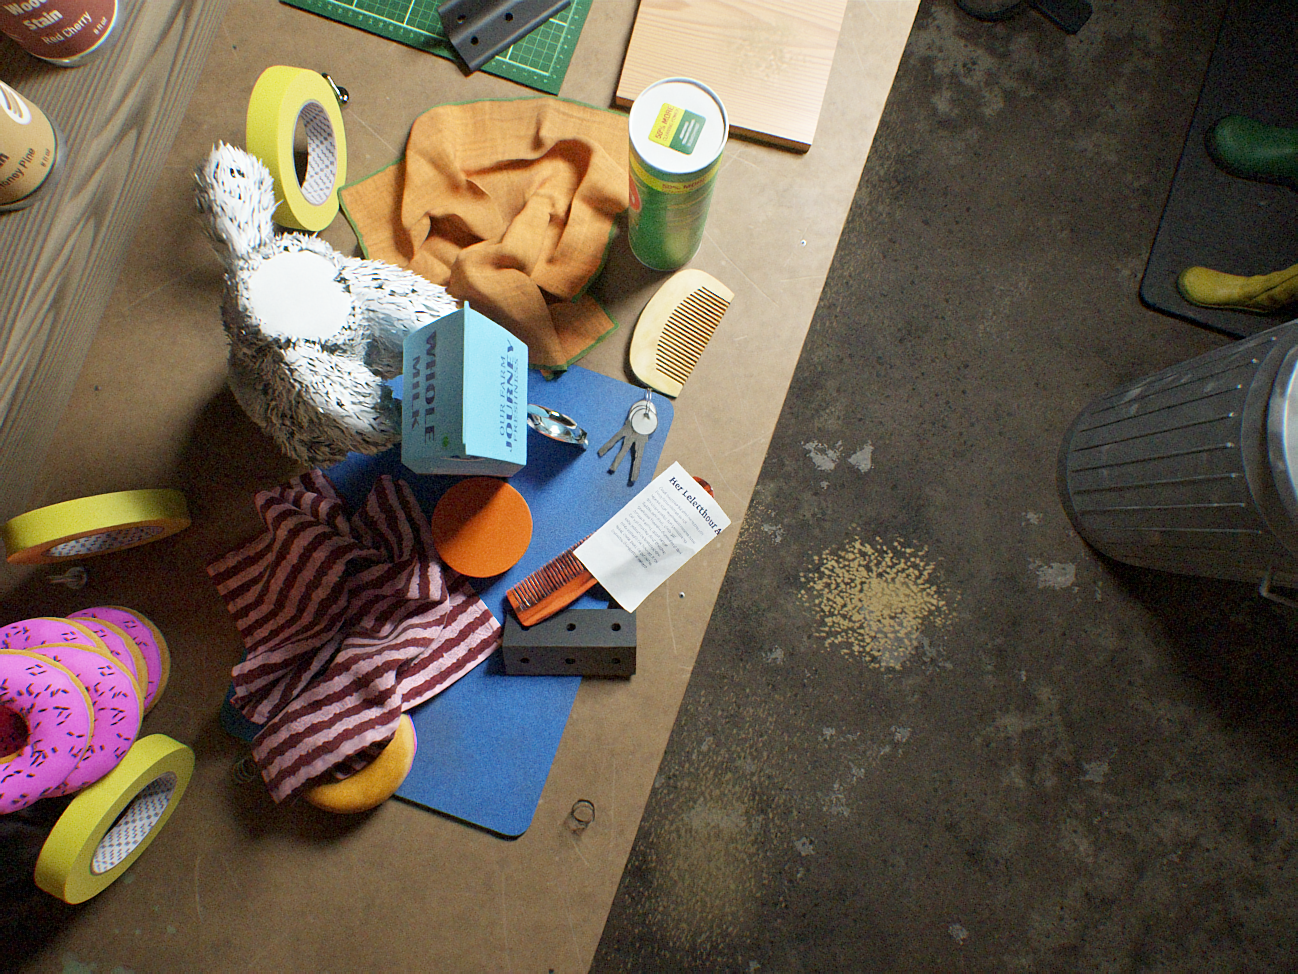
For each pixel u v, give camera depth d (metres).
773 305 0.656
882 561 1.537
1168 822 1.501
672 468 0.645
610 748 0.631
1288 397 0.971
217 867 0.624
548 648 0.603
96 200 0.607
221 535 0.643
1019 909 1.490
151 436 0.649
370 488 0.641
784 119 0.653
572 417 0.645
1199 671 1.521
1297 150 1.497
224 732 0.632
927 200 1.588
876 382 1.562
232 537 0.643
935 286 1.576
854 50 0.672
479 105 0.665
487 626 0.629
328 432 0.476
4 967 0.619
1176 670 1.522
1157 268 1.574
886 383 1.562
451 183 0.646
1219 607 1.530
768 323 0.655
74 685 0.482
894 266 1.579
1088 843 1.499
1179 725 1.514
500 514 0.614
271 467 0.647
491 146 0.662
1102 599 1.531
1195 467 1.144
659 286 0.657
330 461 0.518
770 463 1.551
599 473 0.642
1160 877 1.494
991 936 1.486
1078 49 1.611
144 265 0.659
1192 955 1.484
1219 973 1.481
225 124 0.667
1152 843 1.498
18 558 0.545
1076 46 1.611
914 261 1.579
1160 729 1.514
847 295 1.574
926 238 1.583
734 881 1.494
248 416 0.650
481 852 0.625
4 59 0.469
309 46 0.672
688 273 0.648
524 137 0.665
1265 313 1.550
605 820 0.627
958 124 1.599
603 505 0.640
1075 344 1.567
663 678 0.634
